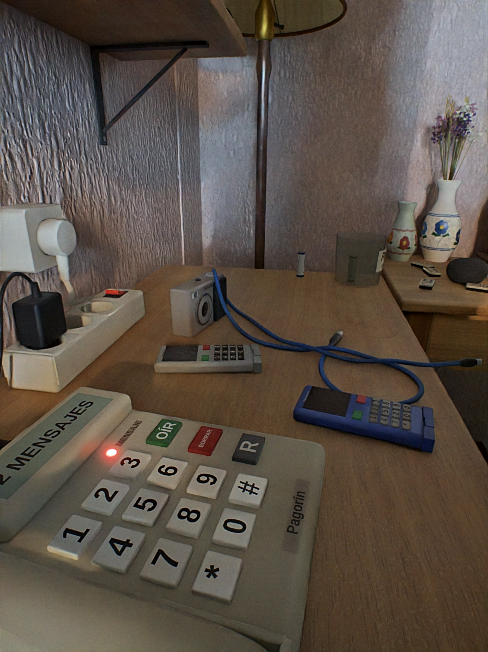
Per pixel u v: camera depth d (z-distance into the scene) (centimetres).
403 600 20.4
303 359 45.7
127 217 72.3
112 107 64.1
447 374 125.7
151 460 25.3
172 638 12.9
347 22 97.1
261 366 42.4
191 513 21.1
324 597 20.6
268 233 119.1
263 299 65.5
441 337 78.3
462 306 73.4
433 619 19.5
